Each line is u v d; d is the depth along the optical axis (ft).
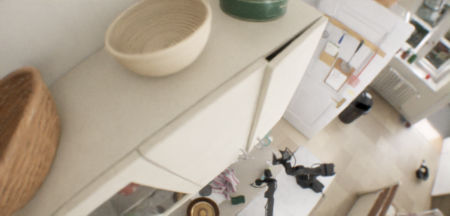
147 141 0.895
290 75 1.678
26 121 0.539
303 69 2.042
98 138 0.895
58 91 1.088
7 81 0.702
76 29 1.053
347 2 3.229
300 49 1.368
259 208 4.525
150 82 1.094
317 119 6.686
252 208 4.533
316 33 1.460
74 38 1.083
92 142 0.881
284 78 1.560
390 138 7.752
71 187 0.735
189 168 1.555
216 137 1.475
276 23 1.394
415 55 6.566
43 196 0.683
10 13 0.605
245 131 2.062
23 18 0.693
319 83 5.529
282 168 4.640
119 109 0.995
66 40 1.040
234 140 1.989
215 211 4.066
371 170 6.989
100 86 1.093
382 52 3.206
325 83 5.325
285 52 1.230
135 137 0.902
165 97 1.032
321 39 4.455
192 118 0.969
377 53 3.284
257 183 4.130
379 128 8.112
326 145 7.835
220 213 4.073
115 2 1.153
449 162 5.727
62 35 0.992
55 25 0.906
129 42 1.195
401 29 2.584
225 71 1.124
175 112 0.979
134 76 1.126
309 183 4.592
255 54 1.199
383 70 8.327
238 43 1.260
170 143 0.982
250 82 1.193
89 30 1.142
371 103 6.699
